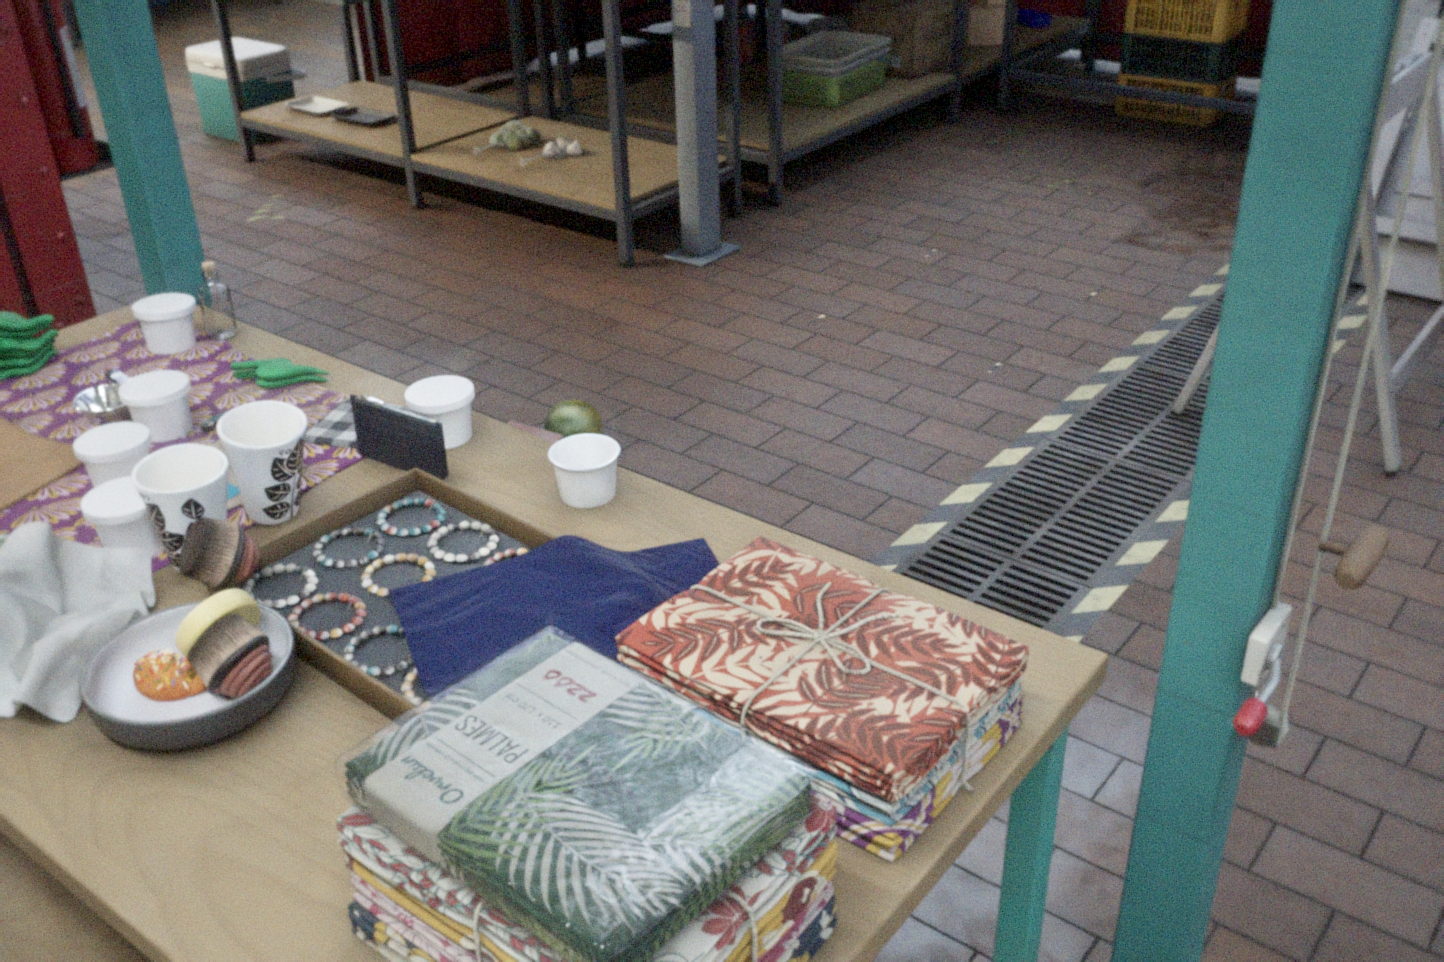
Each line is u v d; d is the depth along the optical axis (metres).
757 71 5.476
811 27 5.915
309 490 1.456
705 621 1.094
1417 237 3.800
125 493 1.338
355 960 0.913
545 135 4.757
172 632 1.204
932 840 0.995
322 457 1.517
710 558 1.321
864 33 5.363
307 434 1.551
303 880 0.976
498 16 6.118
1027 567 2.715
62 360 1.758
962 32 5.283
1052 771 1.214
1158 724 1.211
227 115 5.427
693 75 3.937
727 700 1.023
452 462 1.502
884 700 1.004
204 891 0.969
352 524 1.377
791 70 4.988
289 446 1.337
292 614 1.228
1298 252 0.965
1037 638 1.201
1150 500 2.925
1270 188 0.958
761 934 0.830
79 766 1.086
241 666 1.112
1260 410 1.031
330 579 1.292
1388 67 0.911
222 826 1.024
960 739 1.019
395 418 1.457
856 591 1.128
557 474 1.403
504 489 1.448
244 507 1.395
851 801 0.983
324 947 0.923
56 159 3.262
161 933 0.937
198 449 1.312
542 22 4.949
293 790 1.056
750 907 0.811
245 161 5.223
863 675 1.032
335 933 0.933
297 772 1.074
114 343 1.801
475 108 5.089
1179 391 3.381
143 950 0.952
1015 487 3.002
